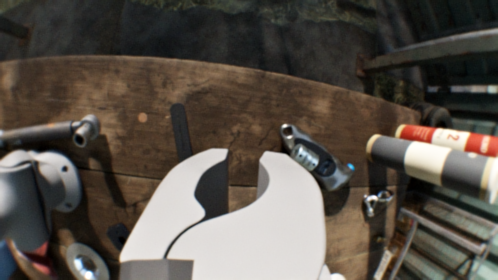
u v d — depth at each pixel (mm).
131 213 267
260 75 286
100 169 248
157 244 54
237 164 295
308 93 306
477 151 184
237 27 1080
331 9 1199
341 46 1243
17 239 101
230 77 277
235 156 293
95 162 245
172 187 83
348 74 1279
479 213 852
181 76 262
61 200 206
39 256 198
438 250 1121
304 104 307
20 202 115
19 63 178
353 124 333
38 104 205
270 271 50
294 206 78
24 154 141
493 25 599
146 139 261
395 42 1358
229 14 1059
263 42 1126
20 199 116
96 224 253
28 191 132
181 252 53
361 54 1278
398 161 271
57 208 218
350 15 1239
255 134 296
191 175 94
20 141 183
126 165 258
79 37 852
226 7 1048
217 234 62
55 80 211
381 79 1359
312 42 1193
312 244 60
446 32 1052
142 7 932
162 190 80
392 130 359
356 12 1247
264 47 1131
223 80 276
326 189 310
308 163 264
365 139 343
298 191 87
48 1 709
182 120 267
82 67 222
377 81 1352
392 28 1338
